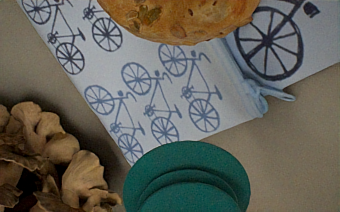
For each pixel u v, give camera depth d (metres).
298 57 0.343
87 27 0.393
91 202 0.422
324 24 0.330
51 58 0.438
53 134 0.449
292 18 0.336
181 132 0.388
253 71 0.361
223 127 0.371
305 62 0.343
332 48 0.333
